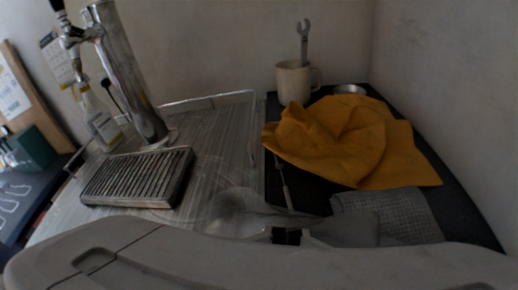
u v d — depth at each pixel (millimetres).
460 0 166
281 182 314
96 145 780
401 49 356
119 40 302
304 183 304
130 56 336
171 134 489
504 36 119
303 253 71
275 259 66
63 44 205
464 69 200
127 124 628
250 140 342
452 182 238
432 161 281
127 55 328
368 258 64
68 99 605
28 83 477
